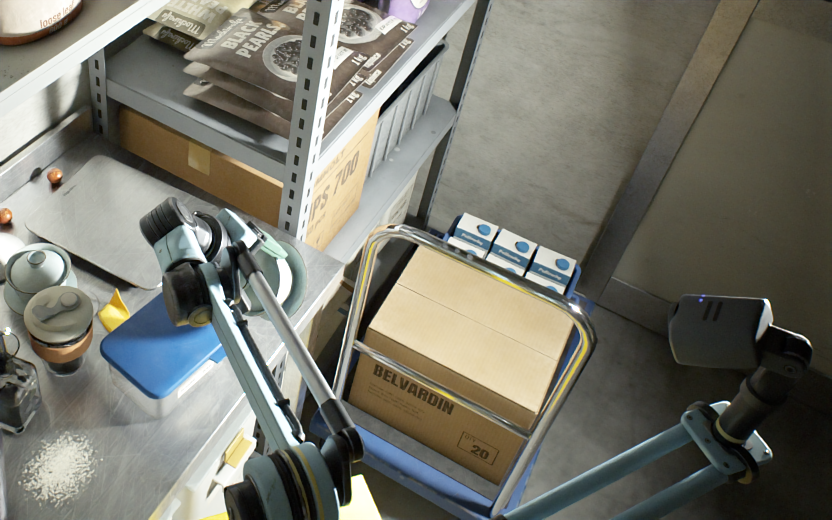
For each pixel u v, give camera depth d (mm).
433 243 1416
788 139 1869
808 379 2148
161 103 1467
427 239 1420
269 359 1237
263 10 1594
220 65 1382
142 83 1505
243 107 1418
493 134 2360
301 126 1294
